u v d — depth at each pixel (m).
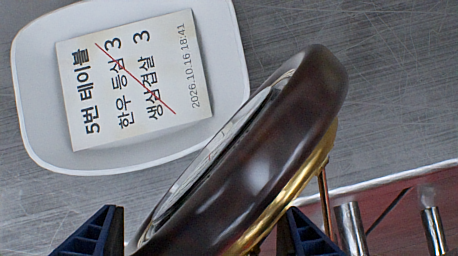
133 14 0.531
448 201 0.811
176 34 0.523
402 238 1.099
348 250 0.621
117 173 0.505
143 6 0.528
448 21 0.538
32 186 0.529
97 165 0.505
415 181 0.537
